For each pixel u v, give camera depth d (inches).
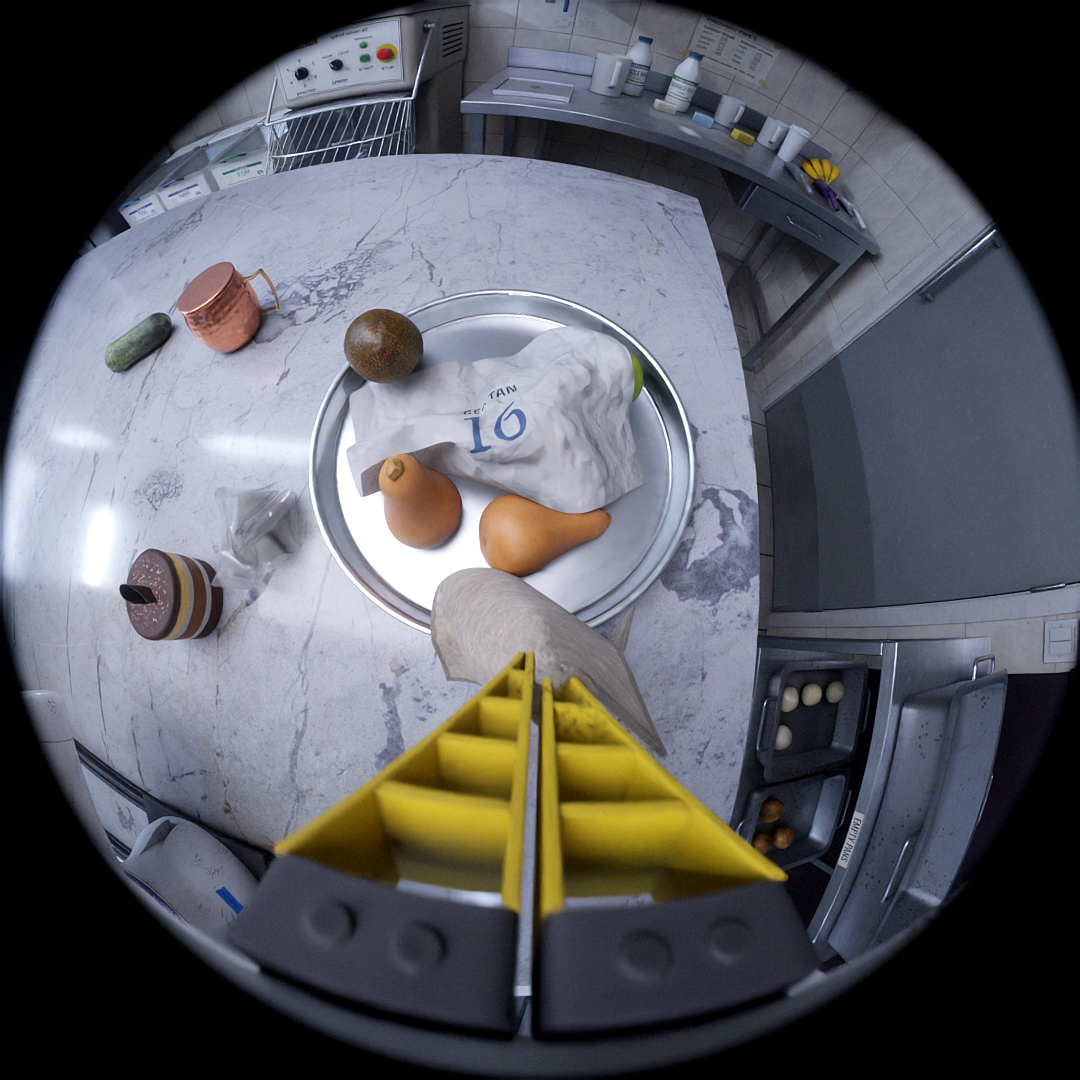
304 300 14.47
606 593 13.61
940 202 15.19
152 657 10.30
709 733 13.11
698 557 14.44
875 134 18.74
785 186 24.03
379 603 11.37
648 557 13.84
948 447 23.22
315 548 12.52
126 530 11.02
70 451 10.68
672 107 23.85
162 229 14.52
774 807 23.31
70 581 9.63
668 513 14.37
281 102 23.54
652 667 13.35
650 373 14.99
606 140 38.18
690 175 41.74
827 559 41.20
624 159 41.35
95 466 11.04
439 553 13.11
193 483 12.09
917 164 15.30
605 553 13.92
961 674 15.45
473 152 27.39
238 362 13.40
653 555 13.64
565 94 22.12
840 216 25.09
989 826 9.59
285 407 13.34
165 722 9.83
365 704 11.73
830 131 23.67
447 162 18.15
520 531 10.95
